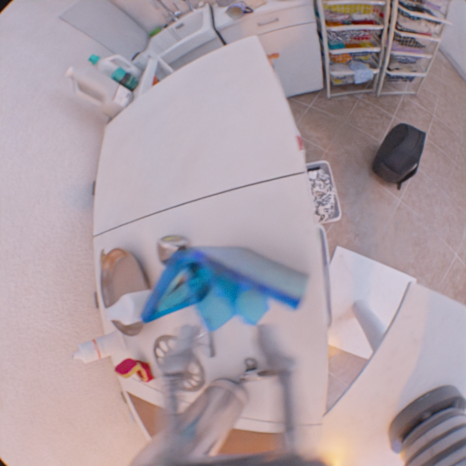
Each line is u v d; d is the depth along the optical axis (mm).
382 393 219
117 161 448
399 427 155
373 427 205
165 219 347
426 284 850
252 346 265
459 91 591
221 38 748
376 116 1025
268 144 275
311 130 1234
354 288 1060
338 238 1138
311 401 218
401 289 922
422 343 204
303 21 564
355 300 1050
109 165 467
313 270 240
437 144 810
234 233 288
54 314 375
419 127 872
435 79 712
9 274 259
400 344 225
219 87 323
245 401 239
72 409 285
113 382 483
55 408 233
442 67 626
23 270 307
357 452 199
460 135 684
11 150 256
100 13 379
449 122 725
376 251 1028
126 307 192
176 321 325
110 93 440
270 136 274
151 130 395
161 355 340
